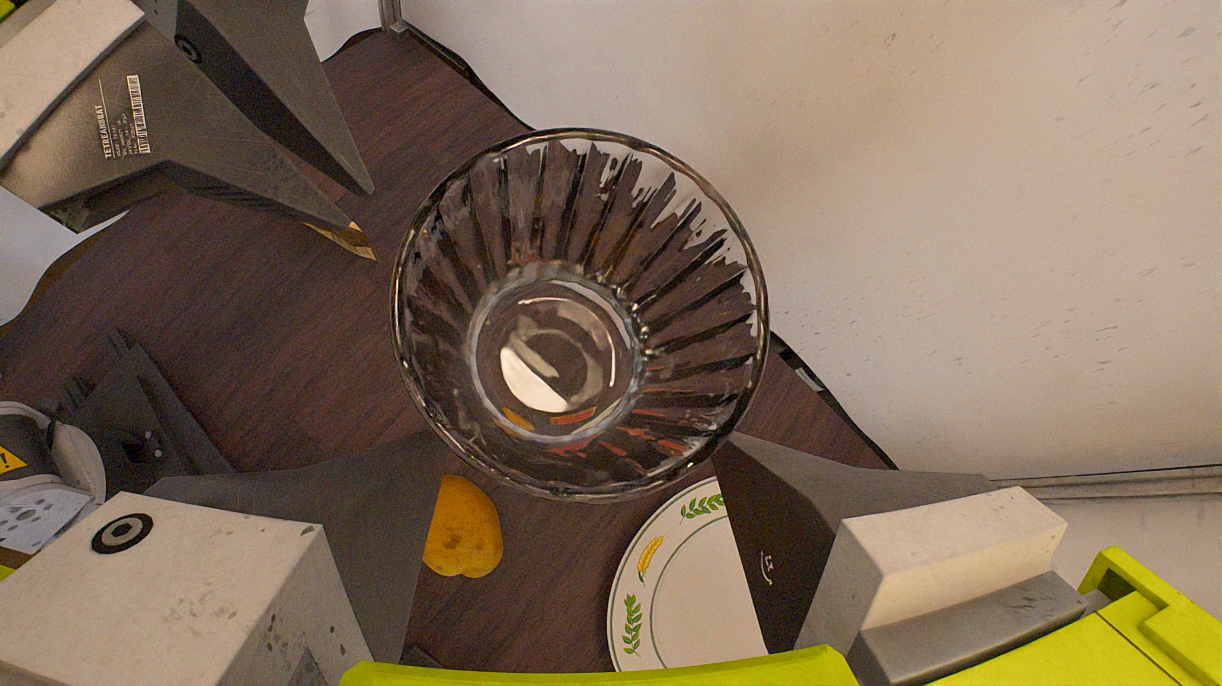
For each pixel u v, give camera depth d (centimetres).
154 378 29.8
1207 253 15.2
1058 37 14.9
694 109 34.8
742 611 41.1
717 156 38.2
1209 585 17.5
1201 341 17.5
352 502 5.6
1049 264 23.9
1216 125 12.1
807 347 49.9
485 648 34.7
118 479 22.5
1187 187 14.6
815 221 35.0
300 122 8.1
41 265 28.8
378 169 43.8
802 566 6.3
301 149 9.2
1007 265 26.5
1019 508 5.2
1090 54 14.4
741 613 41.0
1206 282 15.9
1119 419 25.5
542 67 41.7
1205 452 20.6
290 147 9.3
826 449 49.9
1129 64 13.5
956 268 30.0
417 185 44.6
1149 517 24.0
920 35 20.3
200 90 6.0
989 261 27.4
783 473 7.6
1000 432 36.3
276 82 7.3
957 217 27.1
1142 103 14.2
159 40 5.1
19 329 27.2
